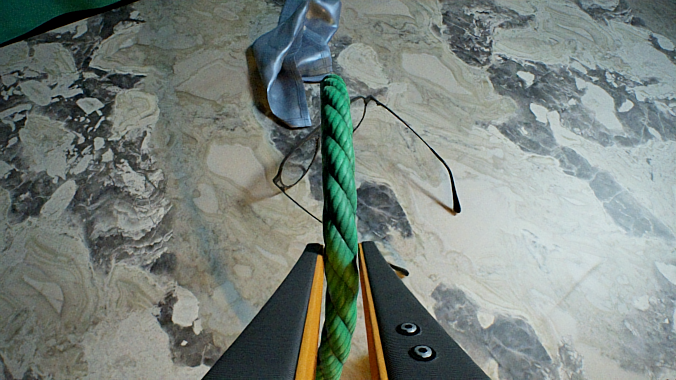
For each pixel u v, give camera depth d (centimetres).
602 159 40.5
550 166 39.8
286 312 6.4
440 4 51.0
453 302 32.9
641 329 32.4
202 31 46.8
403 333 5.5
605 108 43.8
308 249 9.9
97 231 34.4
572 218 37.1
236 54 45.2
